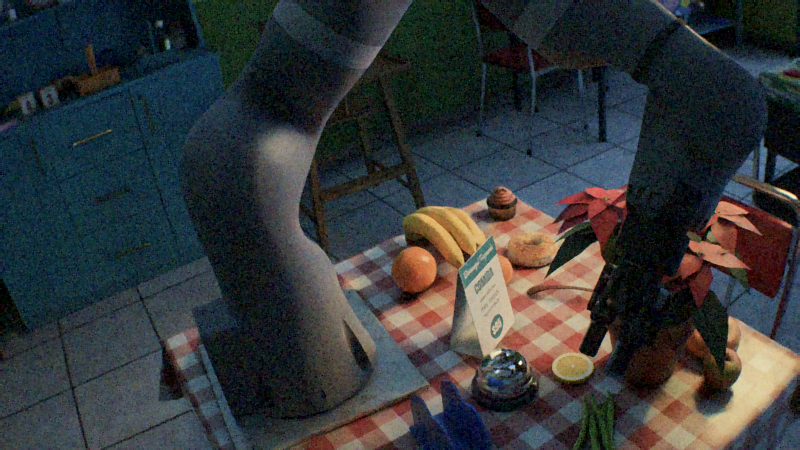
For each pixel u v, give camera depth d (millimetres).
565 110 3830
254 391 952
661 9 595
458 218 1245
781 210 1793
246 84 827
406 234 1321
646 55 584
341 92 792
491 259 1028
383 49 2553
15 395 2197
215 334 910
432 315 1139
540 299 1134
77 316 2625
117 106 2418
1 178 2244
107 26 2626
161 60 2506
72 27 2537
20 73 2479
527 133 3602
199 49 2664
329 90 773
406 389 975
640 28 588
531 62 3151
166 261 2821
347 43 719
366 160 3163
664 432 836
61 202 2426
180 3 2758
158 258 2761
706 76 568
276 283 862
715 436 809
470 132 3709
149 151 2564
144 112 2490
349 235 2907
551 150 3380
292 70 742
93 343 2444
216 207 776
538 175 3158
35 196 2353
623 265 702
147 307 2622
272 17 738
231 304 907
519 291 1163
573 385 946
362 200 3173
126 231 2633
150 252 2730
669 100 586
